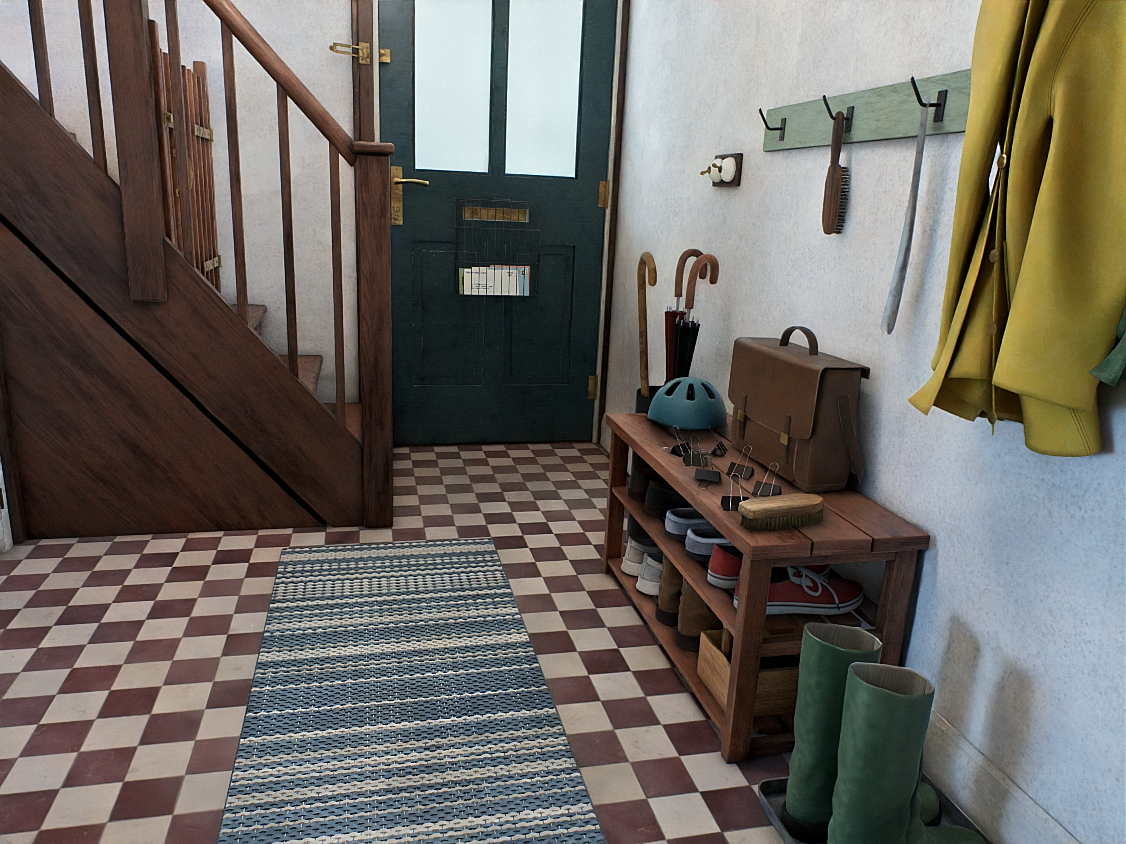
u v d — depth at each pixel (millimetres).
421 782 1470
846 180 1738
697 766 1554
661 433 2086
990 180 1363
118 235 2224
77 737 1556
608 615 2108
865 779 1200
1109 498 1156
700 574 1749
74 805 1387
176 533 2484
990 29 1145
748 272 2224
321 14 2938
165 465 2424
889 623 1558
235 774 1469
